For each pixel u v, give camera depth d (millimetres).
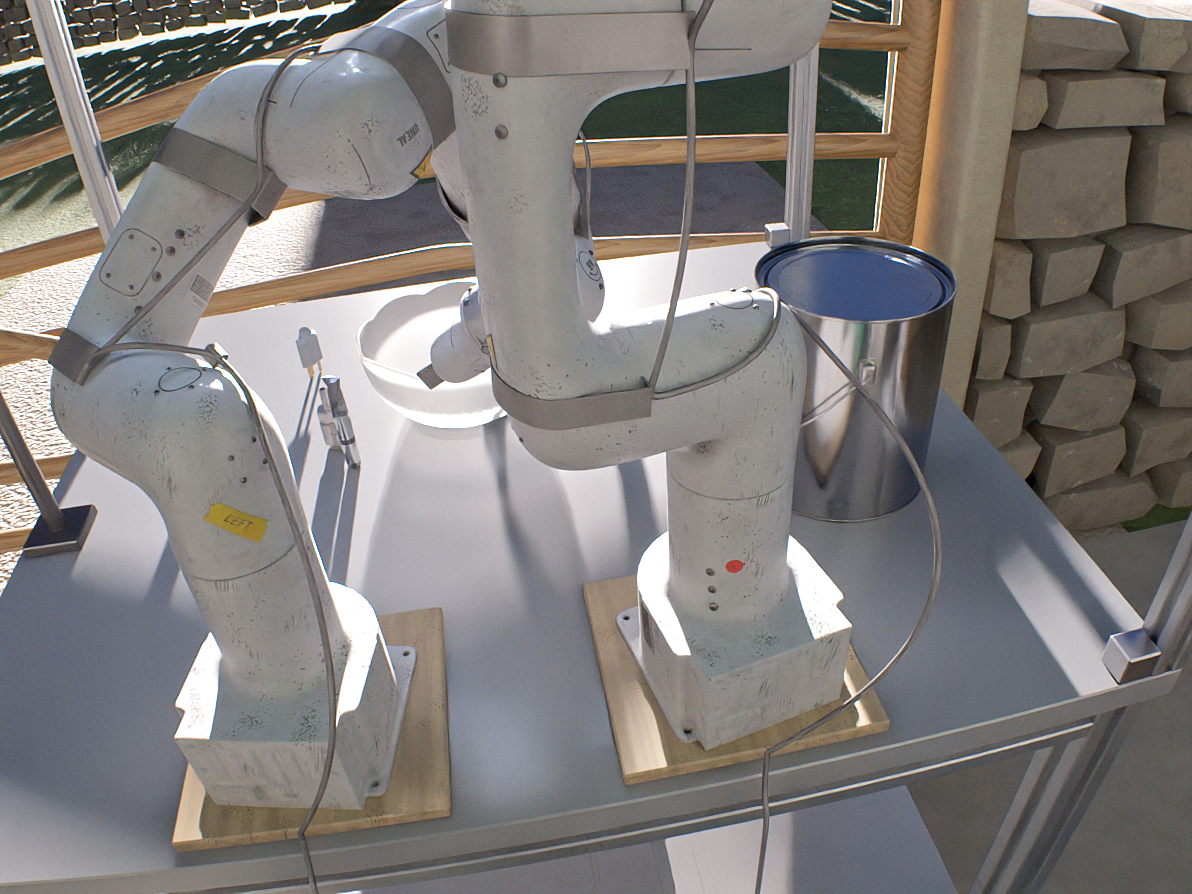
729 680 534
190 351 453
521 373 420
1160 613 584
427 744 585
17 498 2218
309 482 858
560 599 709
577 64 338
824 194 3777
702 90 5438
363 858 543
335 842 538
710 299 478
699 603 567
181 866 524
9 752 597
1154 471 1895
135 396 442
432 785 558
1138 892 1199
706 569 546
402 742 587
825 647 552
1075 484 1776
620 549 754
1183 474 1830
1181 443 1769
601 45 337
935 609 673
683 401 452
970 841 1308
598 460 459
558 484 833
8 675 661
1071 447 1712
